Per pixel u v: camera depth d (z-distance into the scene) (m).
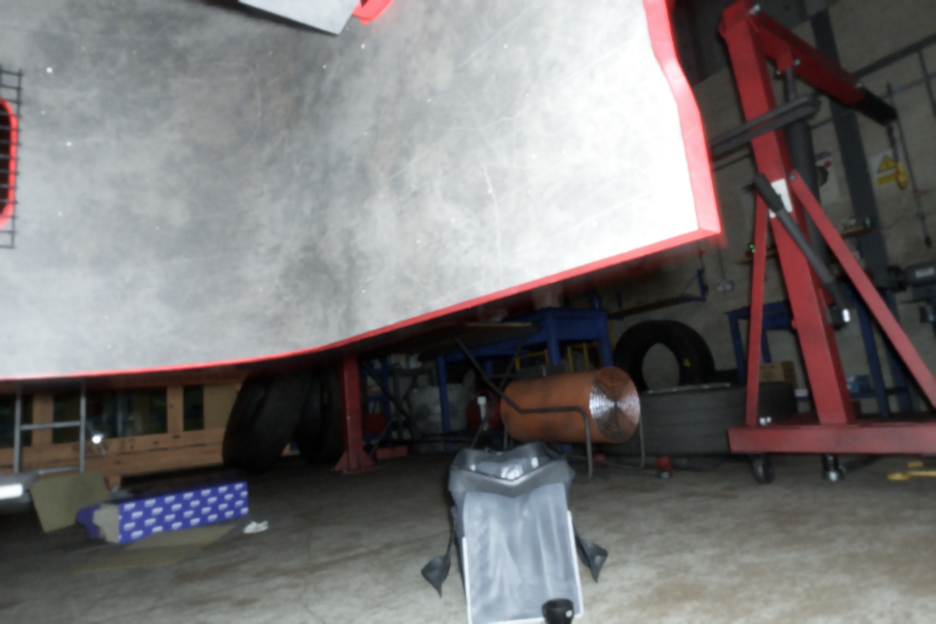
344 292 0.531
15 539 2.123
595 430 2.115
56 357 0.575
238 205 0.617
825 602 0.816
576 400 2.162
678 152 0.279
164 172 0.630
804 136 1.782
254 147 0.621
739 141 1.713
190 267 0.613
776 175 1.636
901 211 3.903
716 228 0.265
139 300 0.606
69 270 0.583
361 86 0.493
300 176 0.579
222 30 0.657
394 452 4.319
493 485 0.869
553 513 0.881
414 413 4.618
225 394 4.547
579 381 2.203
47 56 0.612
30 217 0.575
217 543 1.674
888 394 3.581
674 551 1.140
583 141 0.317
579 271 0.321
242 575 1.283
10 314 0.560
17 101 0.566
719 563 1.037
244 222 0.612
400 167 0.442
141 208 0.618
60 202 0.592
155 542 1.752
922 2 3.824
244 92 0.637
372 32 0.482
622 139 0.302
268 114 0.619
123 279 0.600
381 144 0.464
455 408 4.556
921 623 0.721
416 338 3.258
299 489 2.822
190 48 0.658
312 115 0.568
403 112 0.441
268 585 1.182
